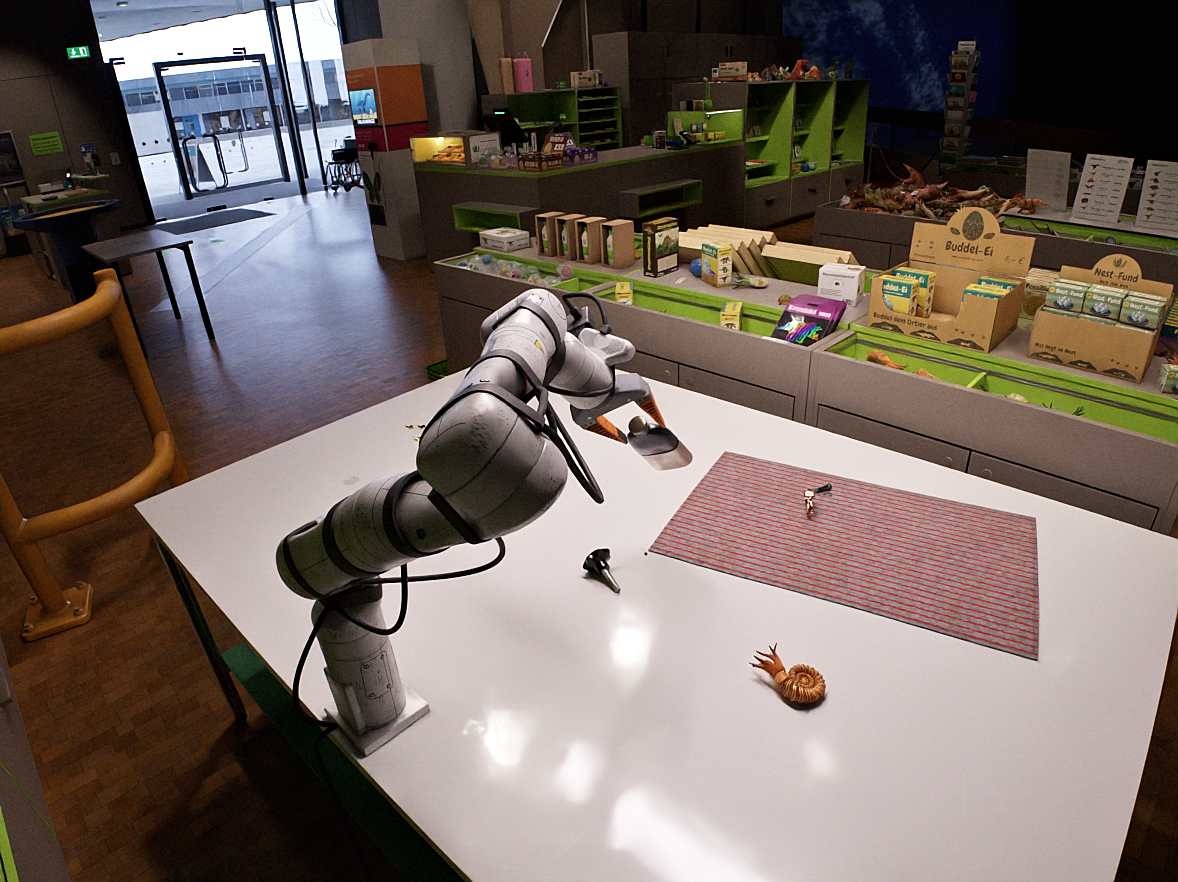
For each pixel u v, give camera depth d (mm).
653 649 1110
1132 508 1360
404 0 6529
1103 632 1062
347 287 6214
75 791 1704
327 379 4241
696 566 1291
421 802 882
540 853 814
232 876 1507
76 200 6910
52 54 9160
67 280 6366
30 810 1389
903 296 1778
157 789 1717
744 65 6412
